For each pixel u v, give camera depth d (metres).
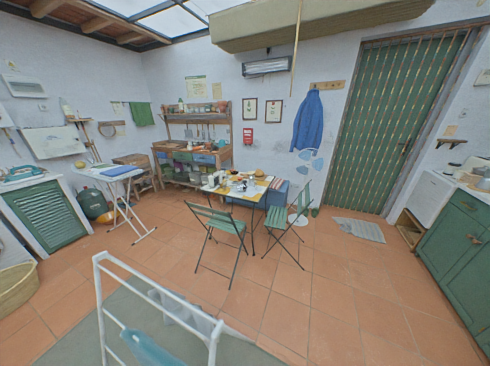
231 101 2.366
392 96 1.758
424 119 1.725
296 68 1.880
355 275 1.498
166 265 1.643
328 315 1.214
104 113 2.432
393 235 1.952
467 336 1.085
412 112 1.742
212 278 1.504
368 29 1.518
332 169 2.329
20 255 1.567
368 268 1.560
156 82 2.824
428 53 1.533
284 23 1.402
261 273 1.538
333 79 1.777
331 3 1.225
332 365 0.977
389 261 1.625
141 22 1.929
